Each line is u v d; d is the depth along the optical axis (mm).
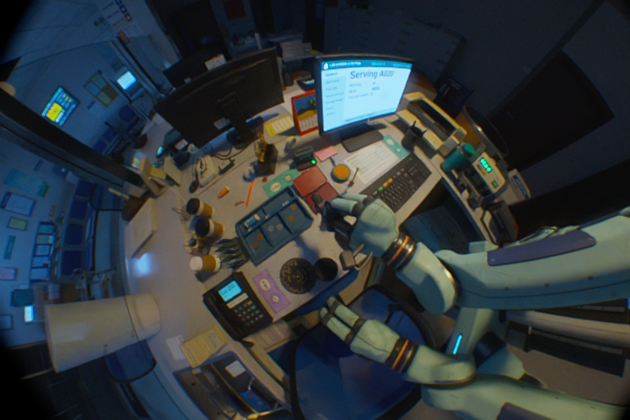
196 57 563
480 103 1184
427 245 1035
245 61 291
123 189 238
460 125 761
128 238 267
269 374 259
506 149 625
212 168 465
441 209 731
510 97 755
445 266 136
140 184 319
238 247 373
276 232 424
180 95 229
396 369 106
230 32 1637
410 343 133
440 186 1072
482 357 127
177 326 222
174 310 245
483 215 496
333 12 1572
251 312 294
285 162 526
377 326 169
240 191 468
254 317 292
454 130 539
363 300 482
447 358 86
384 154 577
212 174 456
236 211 439
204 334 205
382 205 193
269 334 554
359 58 268
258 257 379
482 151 444
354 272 659
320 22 2086
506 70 606
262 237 412
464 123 717
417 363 96
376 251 189
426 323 225
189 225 395
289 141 503
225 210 436
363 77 330
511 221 373
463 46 834
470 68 984
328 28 1999
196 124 339
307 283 377
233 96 348
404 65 334
